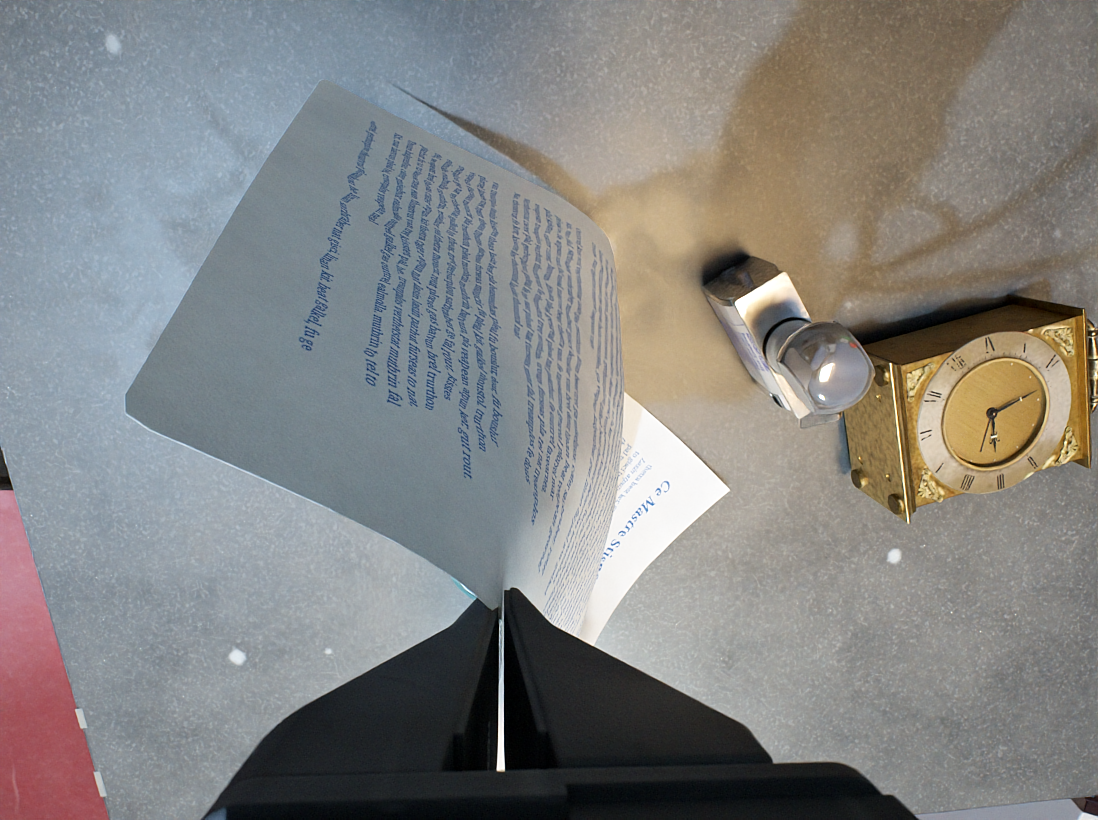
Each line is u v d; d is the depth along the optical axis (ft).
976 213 1.144
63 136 1.046
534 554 0.583
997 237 1.156
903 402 1.044
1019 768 1.430
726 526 1.261
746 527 1.263
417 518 0.431
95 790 5.255
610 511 0.882
